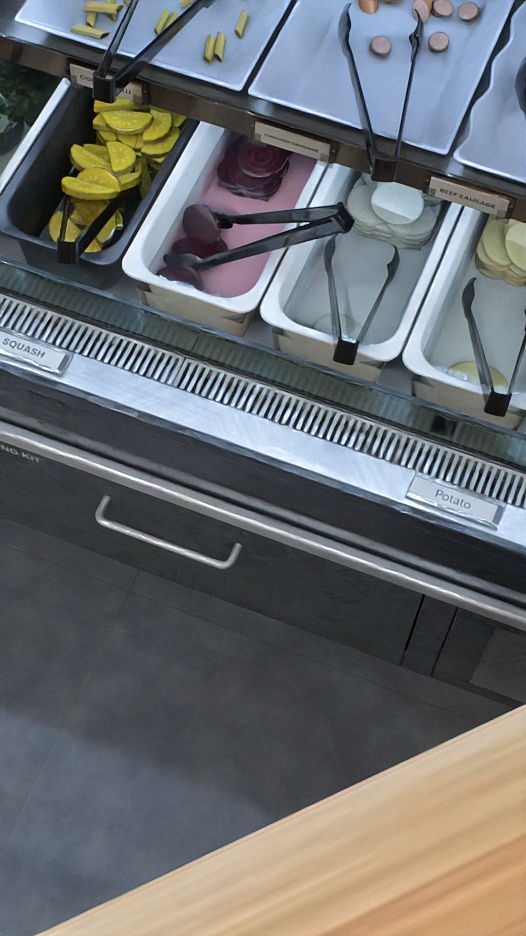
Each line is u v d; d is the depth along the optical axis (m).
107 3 1.461
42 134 1.635
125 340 1.606
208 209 1.630
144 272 1.542
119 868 1.813
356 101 1.373
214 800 1.861
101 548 1.923
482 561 1.538
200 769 1.881
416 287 1.545
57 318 1.624
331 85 1.435
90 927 0.907
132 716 1.915
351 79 1.394
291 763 1.888
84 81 1.448
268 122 1.402
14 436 1.685
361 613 1.779
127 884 1.804
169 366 1.591
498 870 0.932
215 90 1.434
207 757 1.889
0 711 1.913
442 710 1.931
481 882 0.928
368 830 0.943
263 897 0.919
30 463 1.776
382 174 1.307
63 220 1.554
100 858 1.819
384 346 1.503
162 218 1.595
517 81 1.409
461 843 0.941
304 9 1.447
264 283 1.538
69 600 1.996
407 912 0.917
